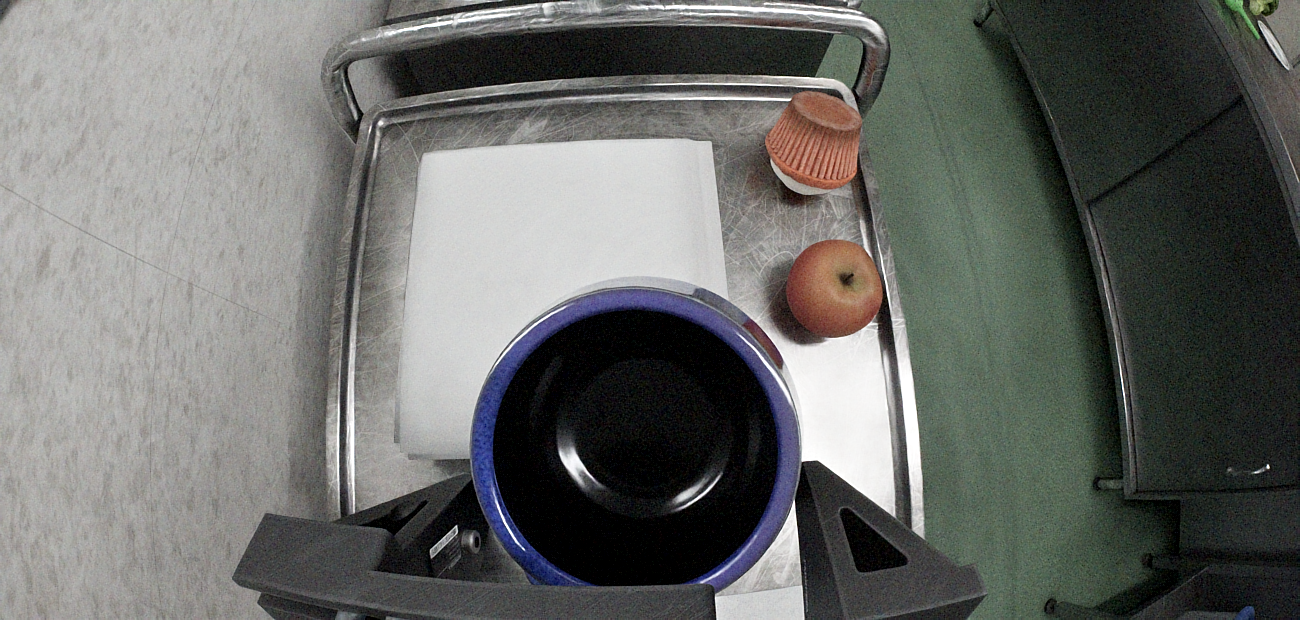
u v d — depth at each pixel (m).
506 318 0.350
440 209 0.369
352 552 0.077
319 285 0.448
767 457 0.153
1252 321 0.631
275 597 0.078
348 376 0.372
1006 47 1.557
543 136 0.425
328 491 0.339
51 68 0.129
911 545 0.097
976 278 1.318
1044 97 1.286
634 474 0.168
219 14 0.264
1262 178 0.559
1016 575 1.114
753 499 0.151
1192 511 0.968
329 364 0.362
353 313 0.385
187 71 0.244
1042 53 1.241
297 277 0.409
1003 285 1.315
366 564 0.075
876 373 0.381
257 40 0.318
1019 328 1.285
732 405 0.166
